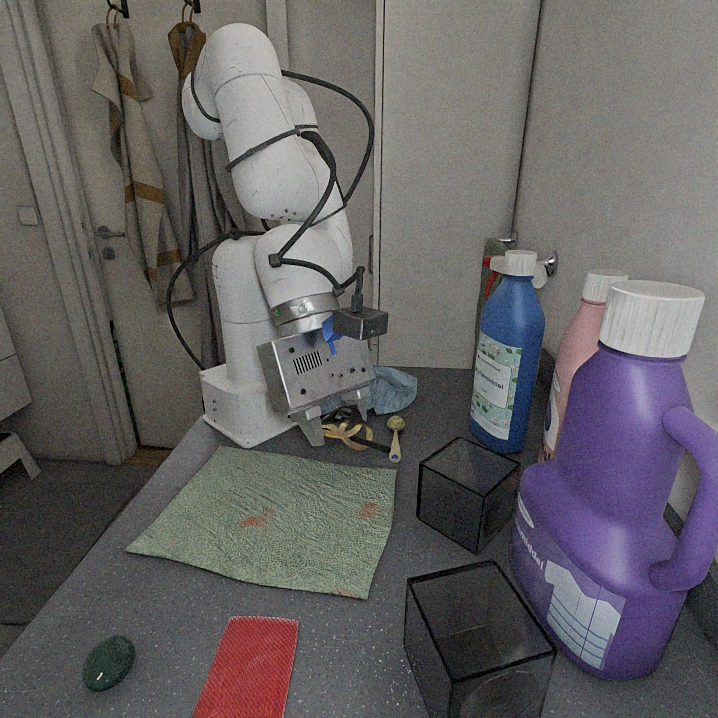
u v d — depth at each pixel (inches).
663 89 19.70
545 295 34.55
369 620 15.56
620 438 12.06
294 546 18.56
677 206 18.40
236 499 21.26
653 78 20.52
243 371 25.44
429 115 42.28
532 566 15.54
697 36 17.51
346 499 21.22
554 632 14.54
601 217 25.36
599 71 26.29
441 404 30.03
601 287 17.16
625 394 11.85
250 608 16.01
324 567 17.54
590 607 12.98
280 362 18.19
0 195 66.28
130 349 80.43
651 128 20.54
